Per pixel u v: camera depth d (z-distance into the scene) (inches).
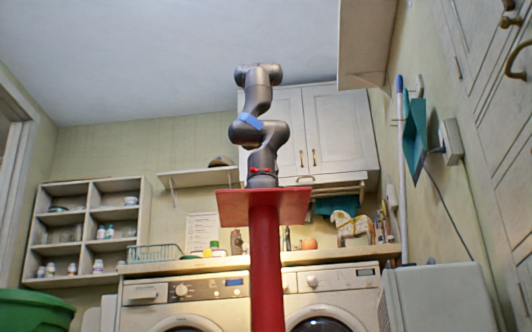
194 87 133.80
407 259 71.23
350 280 94.20
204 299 95.05
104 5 107.79
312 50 123.52
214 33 116.75
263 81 85.90
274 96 129.43
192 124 142.91
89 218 125.57
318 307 90.89
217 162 126.05
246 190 72.46
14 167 125.71
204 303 94.84
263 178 75.56
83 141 143.59
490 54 44.75
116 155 140.47
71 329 119.54
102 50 119.76
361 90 127.87
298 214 80.44
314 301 93.19
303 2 109.91
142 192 126.42
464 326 45.90
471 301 46.82
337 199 122.55
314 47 122.62
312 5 110.80
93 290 123.40
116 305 96.99
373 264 95.26
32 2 106.08
